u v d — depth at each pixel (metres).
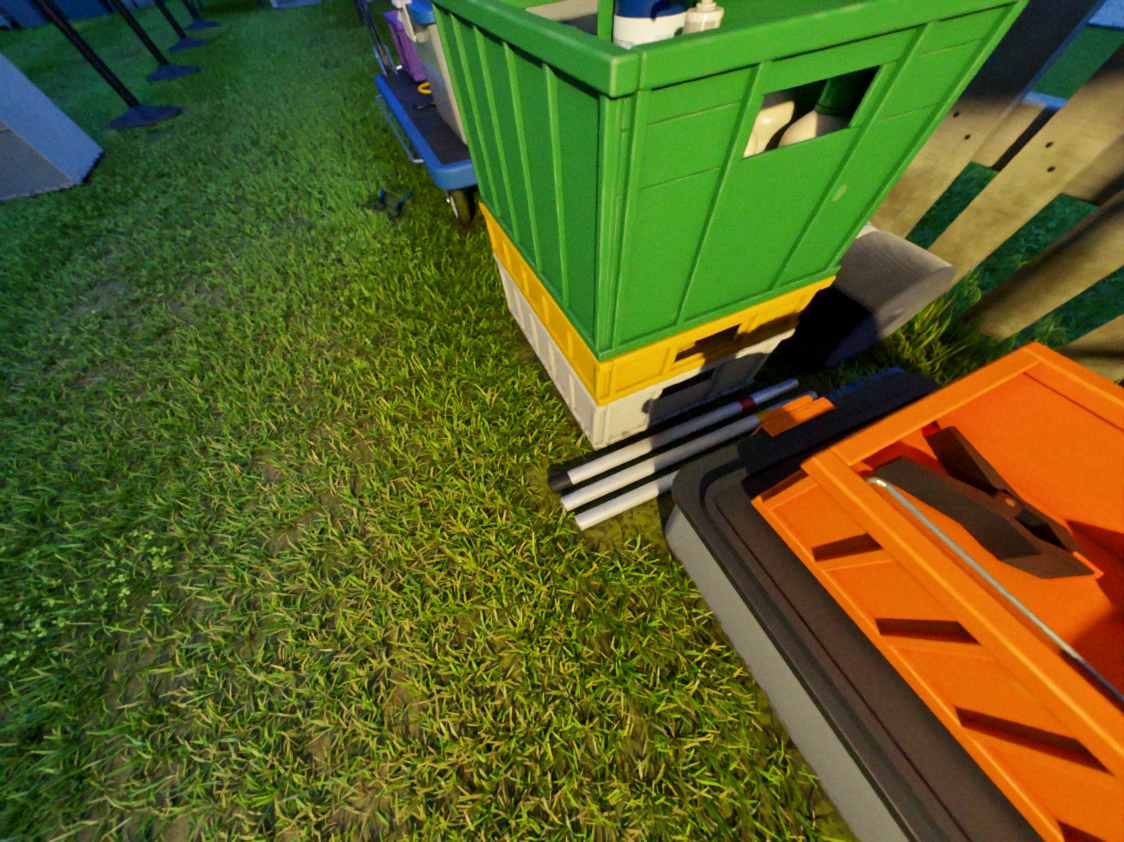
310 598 0.420
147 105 1.574
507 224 0.451
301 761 0.345
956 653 0.169
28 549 0.500
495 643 0.399
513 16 0.205
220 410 0.604
